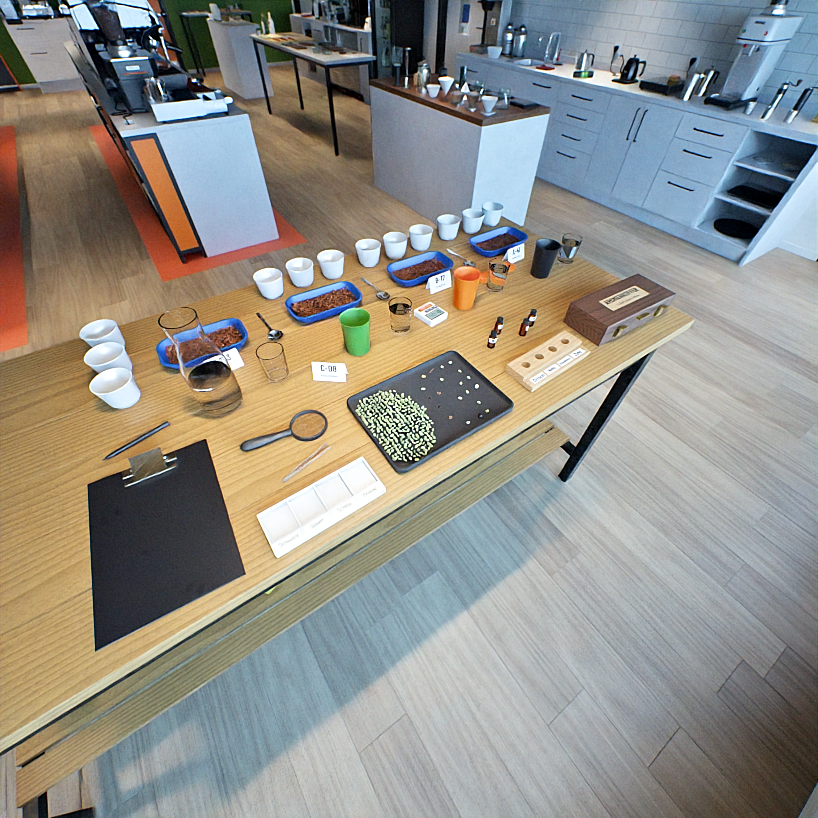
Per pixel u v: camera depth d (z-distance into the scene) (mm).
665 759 1216
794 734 1259
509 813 1134
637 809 1143
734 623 1469
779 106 3056
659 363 2414
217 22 6279
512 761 1208
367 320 984
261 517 714
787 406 2193
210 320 1106
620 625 1459
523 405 910
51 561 664
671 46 3453
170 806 1135
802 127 2678
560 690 1327
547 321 1123
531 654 1395
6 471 778
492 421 866
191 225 2969
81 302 2753
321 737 1239
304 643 1408
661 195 3452
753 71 2890
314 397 918
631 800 1155
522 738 1244
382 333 1077
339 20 6237
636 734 1254
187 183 2783
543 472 1890
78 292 2833
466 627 1448
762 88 3104
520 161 3122
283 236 3437
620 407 2172
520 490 1824
